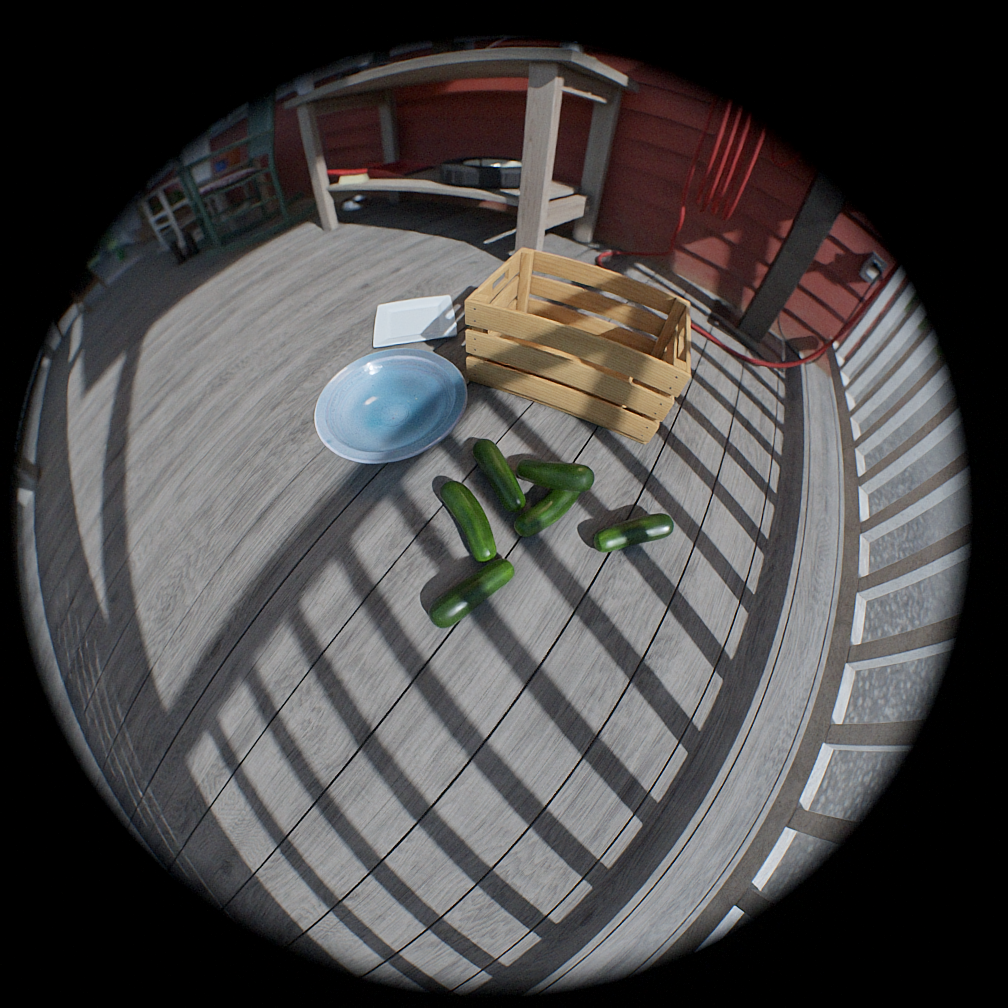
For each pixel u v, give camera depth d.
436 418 0.626
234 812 0.338
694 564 0.558
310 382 0.716
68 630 0.410
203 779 0.354
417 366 0.666
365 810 0.377
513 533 0.574
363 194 1.463
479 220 1.189
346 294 0.889
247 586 0.514
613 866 0.338
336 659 0.477
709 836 0.345
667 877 0.316
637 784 0.403
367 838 0.355
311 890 0.292
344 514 0.579
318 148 0.790
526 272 0.671
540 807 0.392
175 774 0.344
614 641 0.503
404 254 1.012
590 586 0.544
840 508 0.626
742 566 0.557
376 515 0.580
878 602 0.520
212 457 0.626
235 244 1.143
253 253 1.162
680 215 0.715
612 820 0.377
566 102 0.648
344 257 1.025
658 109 0.522
